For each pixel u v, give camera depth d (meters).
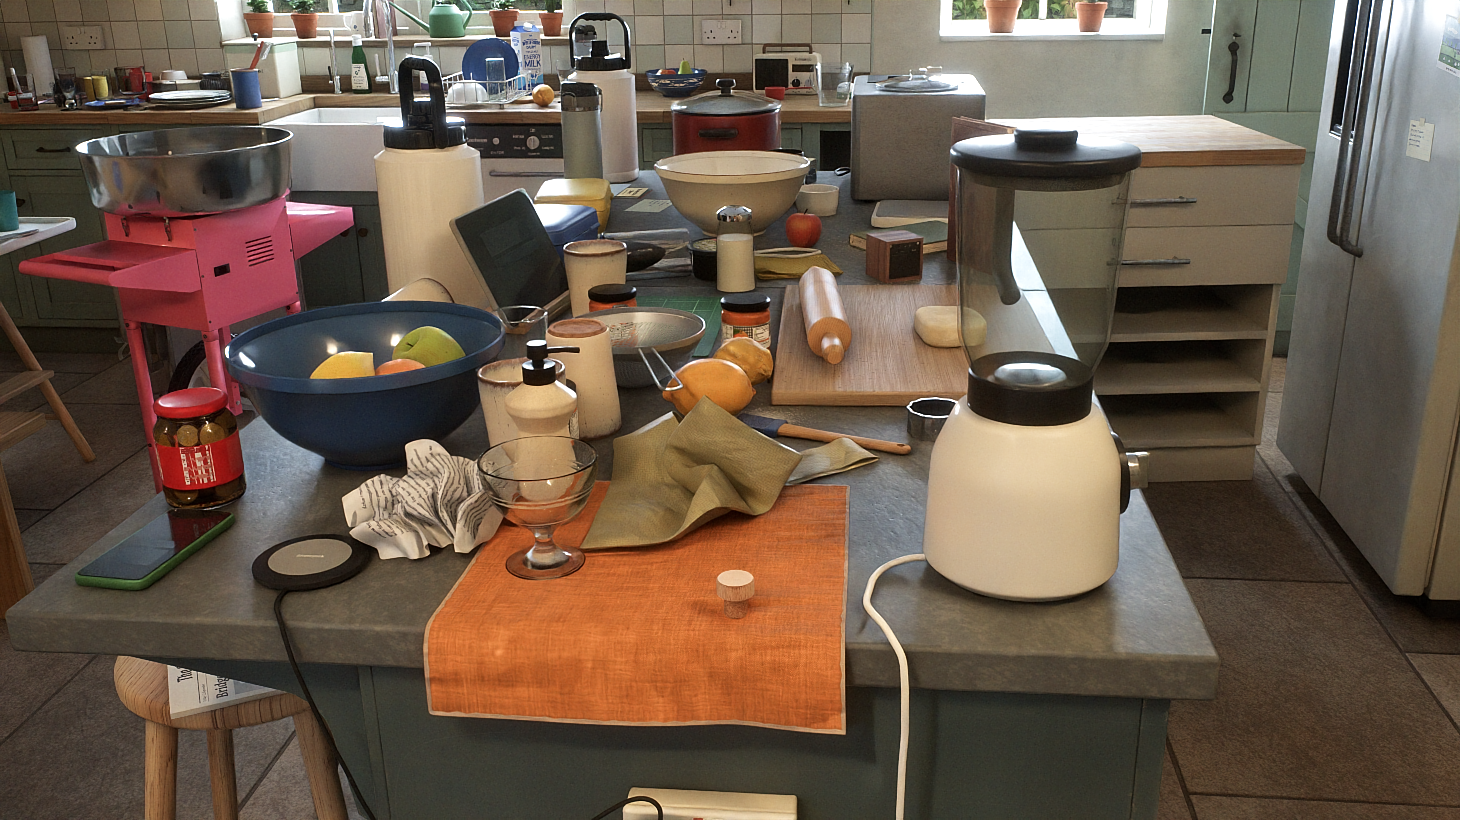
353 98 4.853
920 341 1.707
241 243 3.318
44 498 3.615
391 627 1.057
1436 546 2.792
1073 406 1.046
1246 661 2.712
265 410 1.306
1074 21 4.905
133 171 3.081
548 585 1.117
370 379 1.251
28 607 1.096
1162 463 3.584
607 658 1.034
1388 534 2.862
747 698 1.029
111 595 1.114
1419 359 2.718
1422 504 2.753
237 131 3.545
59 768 2.422
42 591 1.123
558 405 1.187
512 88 4.452
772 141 2.784
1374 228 2.978
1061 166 0.951
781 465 1.241
